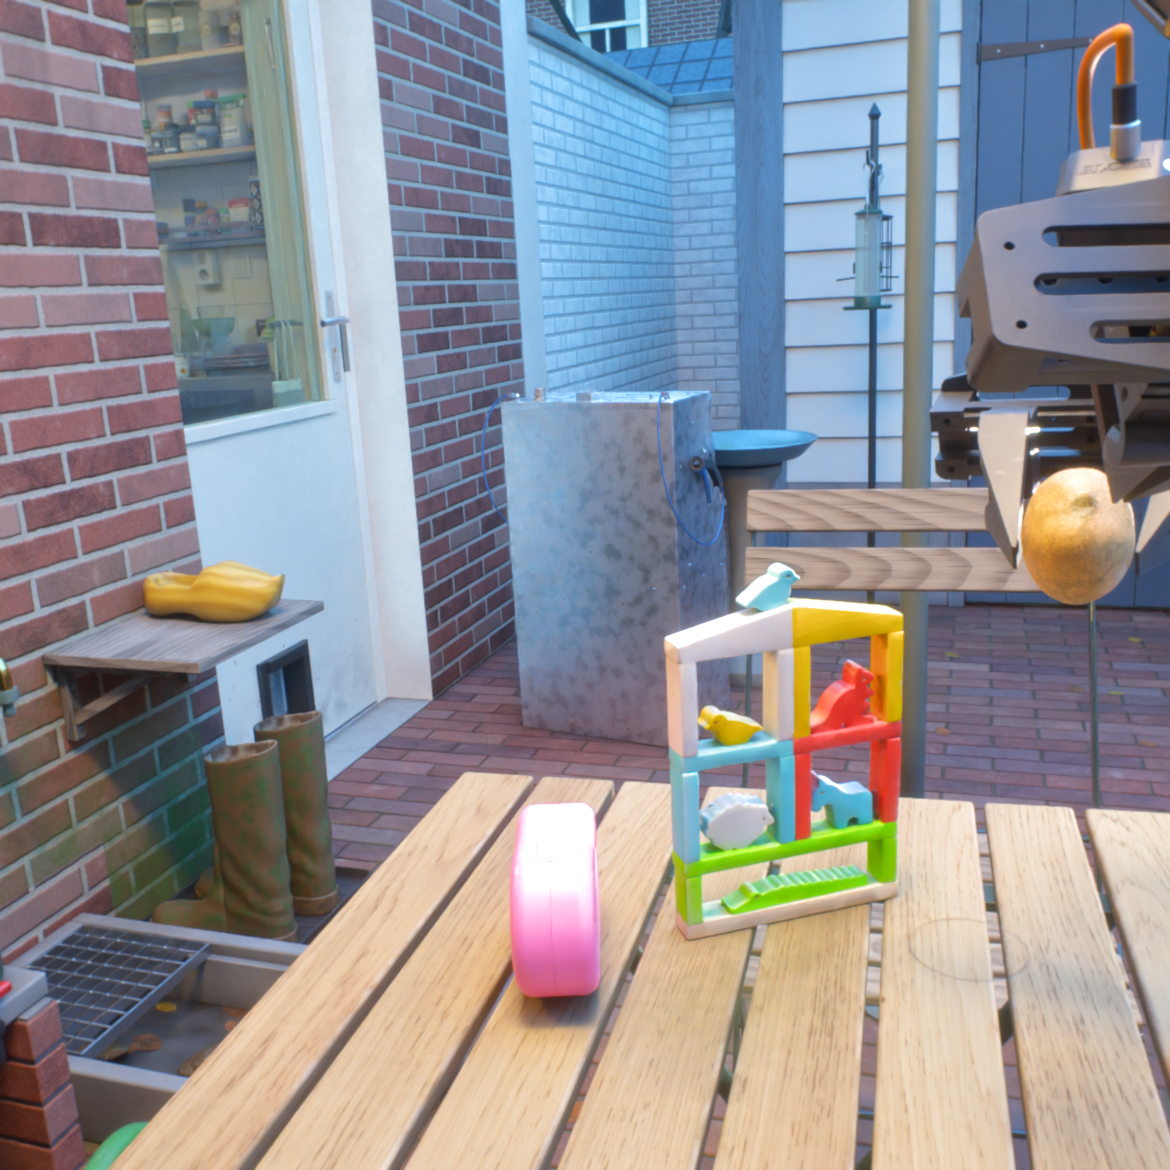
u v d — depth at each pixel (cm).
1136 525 364.2
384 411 308.1
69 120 190.5
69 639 193.7
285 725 212.1
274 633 197.2
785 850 69.5
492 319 357.9
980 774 257.8
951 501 133.2
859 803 70.6
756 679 320.5
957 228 358.9
